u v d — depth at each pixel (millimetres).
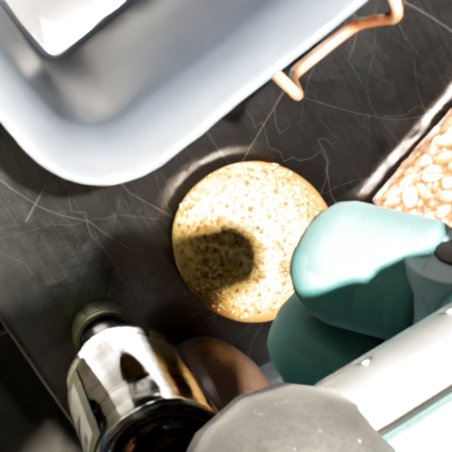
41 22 493
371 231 189
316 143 543
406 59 544
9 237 519
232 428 120
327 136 544
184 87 389
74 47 497
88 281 533
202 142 530
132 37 446
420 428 121
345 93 541
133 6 486
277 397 122
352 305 189
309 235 194
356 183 554
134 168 380
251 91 382
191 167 531
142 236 534
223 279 513
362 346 204
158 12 449
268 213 509
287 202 513
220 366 513
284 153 541
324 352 205
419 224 189
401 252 186
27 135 368
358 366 129
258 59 384
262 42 386
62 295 531
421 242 186
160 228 535
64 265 528
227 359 517
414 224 189
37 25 493
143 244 535
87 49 479
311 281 192
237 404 124
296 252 196
